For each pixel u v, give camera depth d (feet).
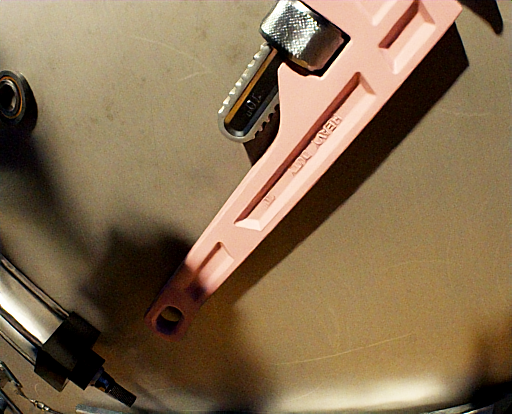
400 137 0.513
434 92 0.472
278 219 0.552
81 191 0.714
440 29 0.380
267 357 0.780
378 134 0.520
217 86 0.551
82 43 0.574
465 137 0.485
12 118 0.660
